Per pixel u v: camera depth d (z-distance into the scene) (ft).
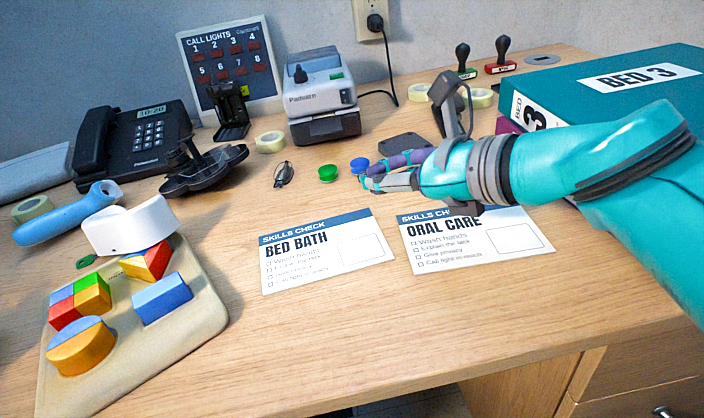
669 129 0.668
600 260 1.166
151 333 1.142
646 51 1.649
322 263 1.345
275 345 1.107
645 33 2.356
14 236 1.629
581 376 1.341
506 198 0.960
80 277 1.413
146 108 2.469
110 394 1.024
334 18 2.594
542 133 0.858
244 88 2.521
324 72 2.090
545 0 2.742
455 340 1.028
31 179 2.162
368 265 1.301
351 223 1.502
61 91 2.589
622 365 1.271
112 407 1.025
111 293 1.346
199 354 1.122
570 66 1.649
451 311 1.105
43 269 1.593
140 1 2.352
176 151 1.954
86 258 1.596
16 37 2.361
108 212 1.617
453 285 1.181
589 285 1.099
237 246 1.511
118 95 2.665
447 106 1.025
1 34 2.340
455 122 1.049
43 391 1.038
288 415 0.971
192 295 1.247
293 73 2.129
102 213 1.598
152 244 1.401
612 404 1.475
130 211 1.358
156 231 1.408
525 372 1.789
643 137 0.671
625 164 0.684
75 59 2.486
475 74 2.556
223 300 1.285
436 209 1.487
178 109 2.436
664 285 0.558
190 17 2.449
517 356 0.977
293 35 2.617
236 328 1.179
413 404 3.176
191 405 0.994
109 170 2.125
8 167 2.359
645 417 1.629
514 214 1.390
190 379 1.058
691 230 0.511
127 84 2.631
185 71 2.643
